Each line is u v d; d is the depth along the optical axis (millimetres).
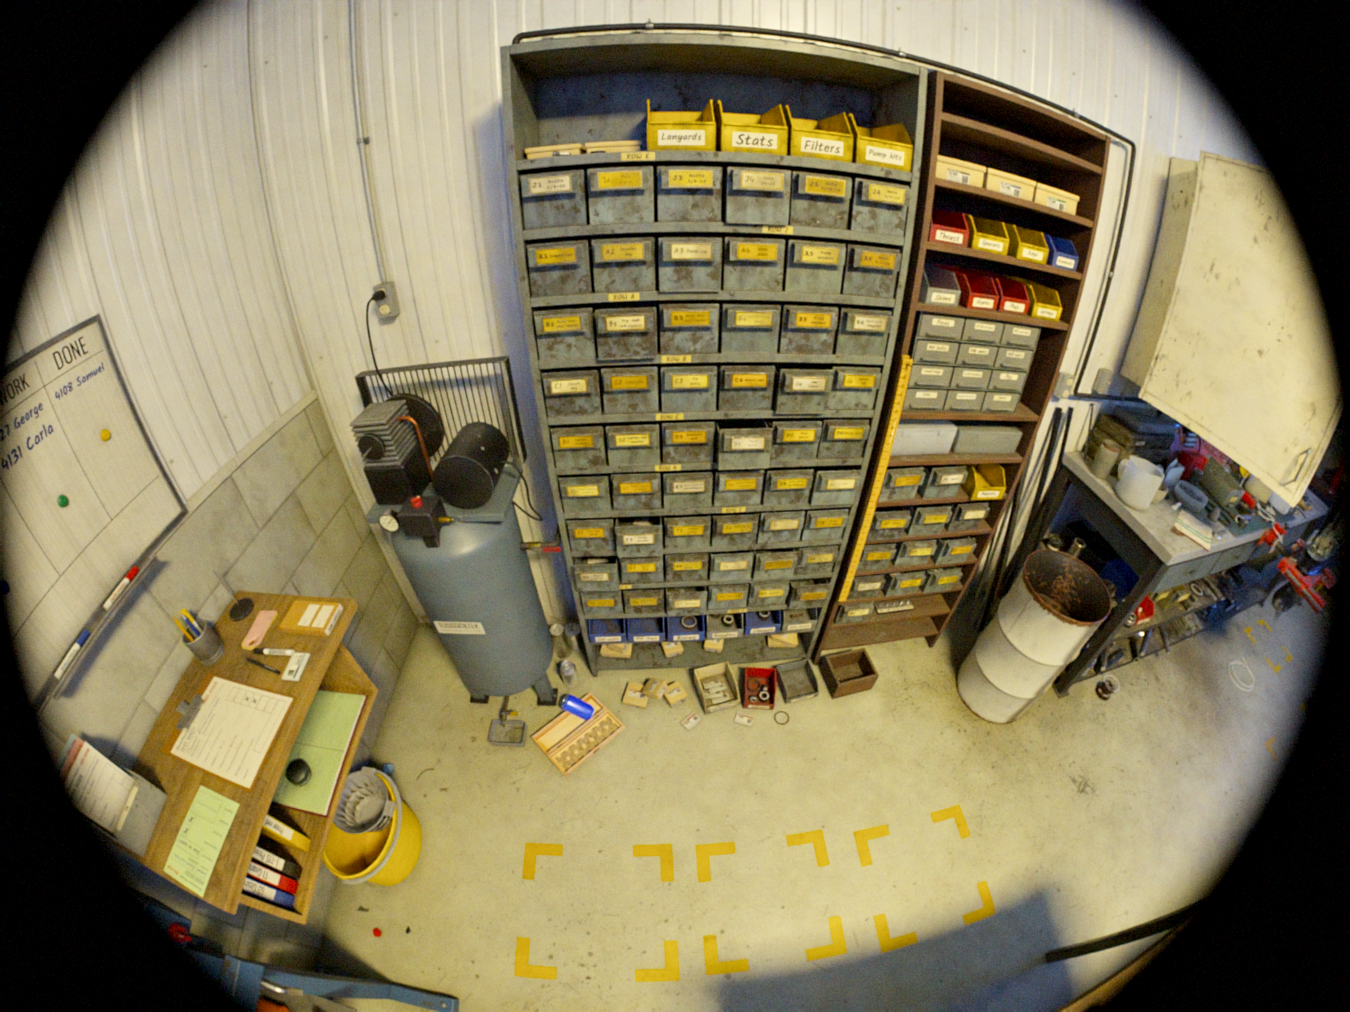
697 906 1136
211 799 527
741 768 1542
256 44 688
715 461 1307
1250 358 776
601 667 1846
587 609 1626
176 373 773
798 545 1502
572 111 971
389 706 1688
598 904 1137
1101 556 1753
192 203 717
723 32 877
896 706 1708
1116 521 1384
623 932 1063
